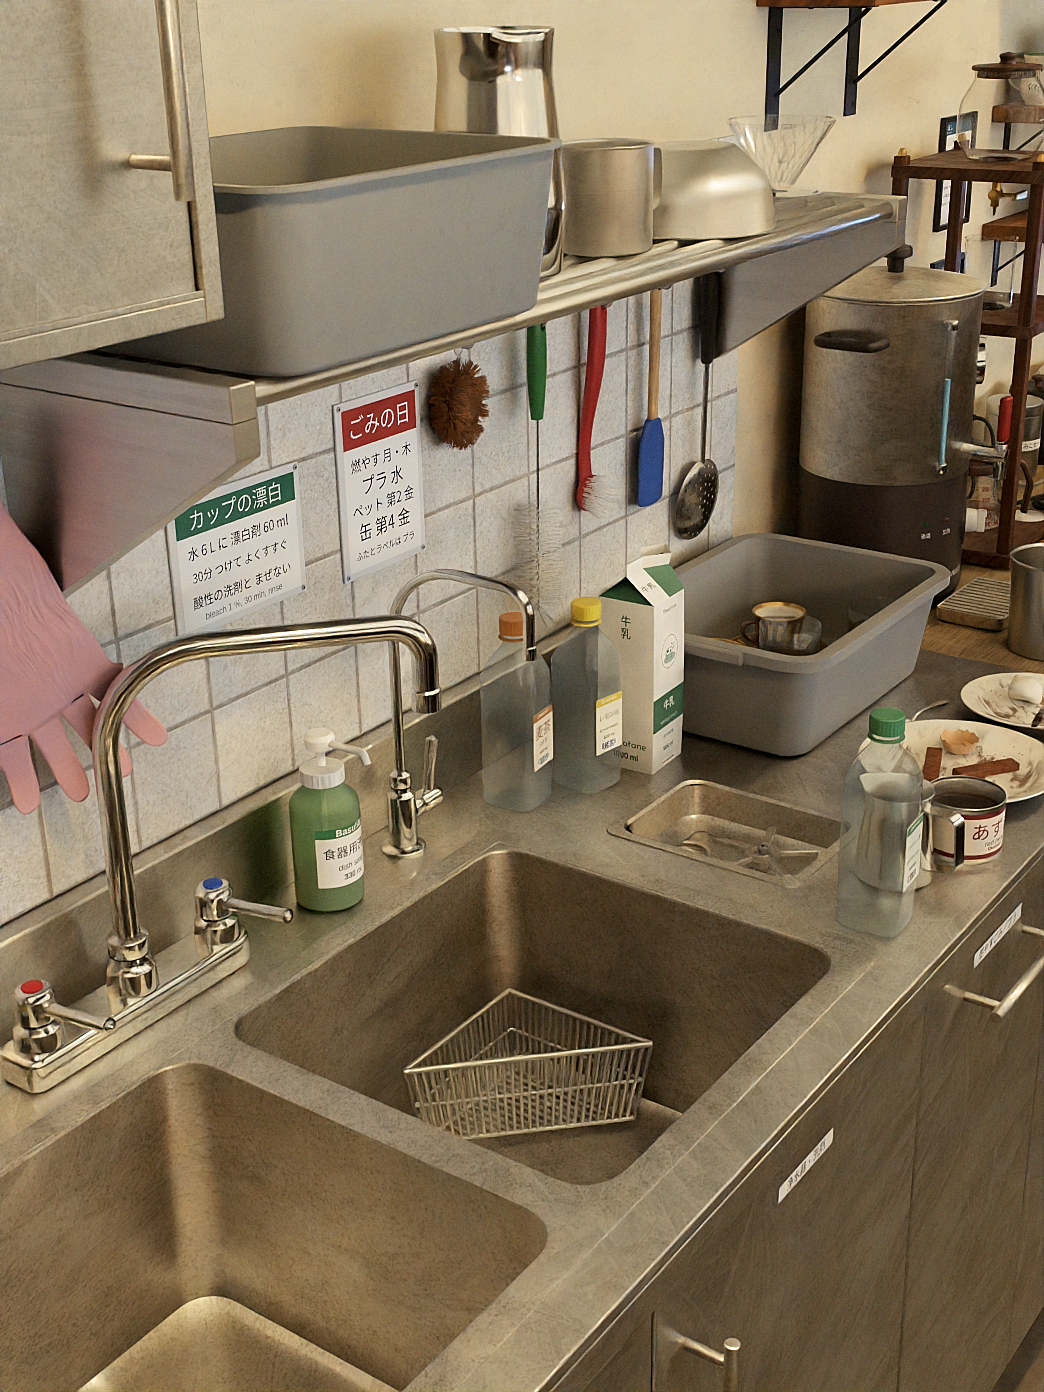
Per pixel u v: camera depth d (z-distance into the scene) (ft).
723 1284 4.426
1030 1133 6.544
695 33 6.691
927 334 7.281
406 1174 4.381
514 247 4.530
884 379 7.357
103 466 4.224
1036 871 5.780
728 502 7.648
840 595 7.318
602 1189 4.215
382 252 4.109
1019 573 7.182
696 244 5.692
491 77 4.889
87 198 3.317
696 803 6.269
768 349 7.705
